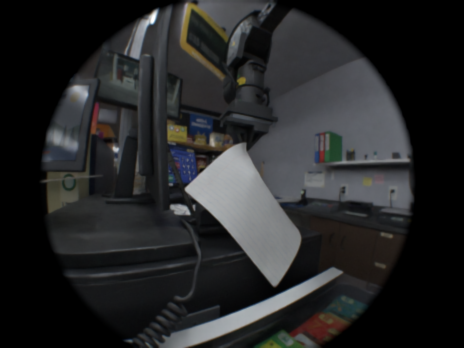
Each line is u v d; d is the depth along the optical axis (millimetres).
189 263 184
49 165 316
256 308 185
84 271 139
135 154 497
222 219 221
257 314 175
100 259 152
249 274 226
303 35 1223
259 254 221
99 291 138
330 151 1479
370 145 1356
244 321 165
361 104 1404
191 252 200
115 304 145
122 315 148
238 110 293
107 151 869
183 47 865
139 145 317
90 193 634
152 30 1209
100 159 720
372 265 965
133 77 845
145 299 160
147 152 323
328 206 1416
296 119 2116
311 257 297
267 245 229
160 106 244
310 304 227
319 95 1808
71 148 331
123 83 810
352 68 1434
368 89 1325
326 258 1280
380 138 1275
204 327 154
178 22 1148
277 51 1473
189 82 2106
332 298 263
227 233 291
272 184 2497
